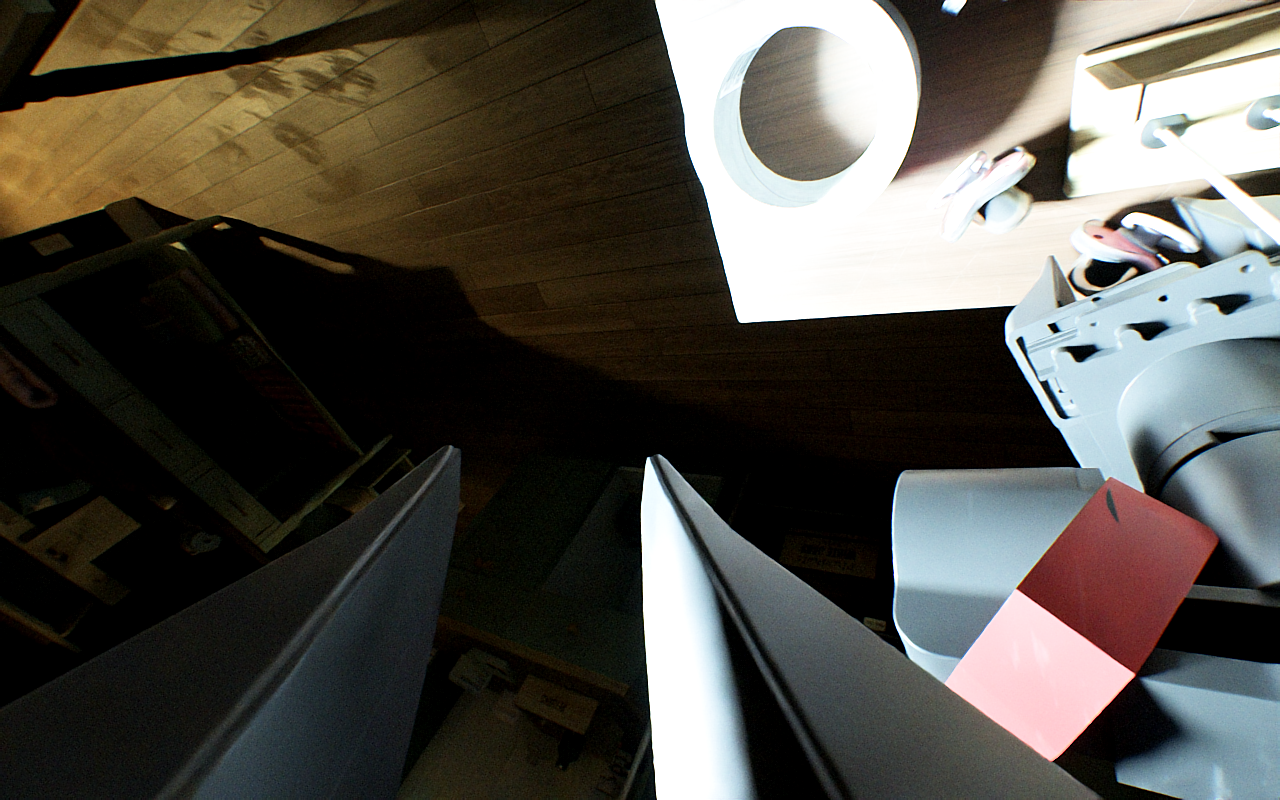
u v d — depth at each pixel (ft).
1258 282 0.522
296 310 8.487
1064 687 0.348
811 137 0.917
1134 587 0.358
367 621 0.164
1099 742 0.387
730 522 5.545
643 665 4.358
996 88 0.771
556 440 7.587
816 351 4.741
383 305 7.303
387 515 0.193
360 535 0.178
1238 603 0.335
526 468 7.290
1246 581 0.347
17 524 7.313
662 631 0.235
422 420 9.039
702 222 4.421
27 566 7.446
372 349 8.222
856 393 4.842
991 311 3.872
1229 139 0.674
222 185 7.141
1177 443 0.477
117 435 6.609
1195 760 0.348
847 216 0.832
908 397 4.632
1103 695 0.333
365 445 10.776
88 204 9.324
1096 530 0.394
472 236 5.699
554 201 4.938
